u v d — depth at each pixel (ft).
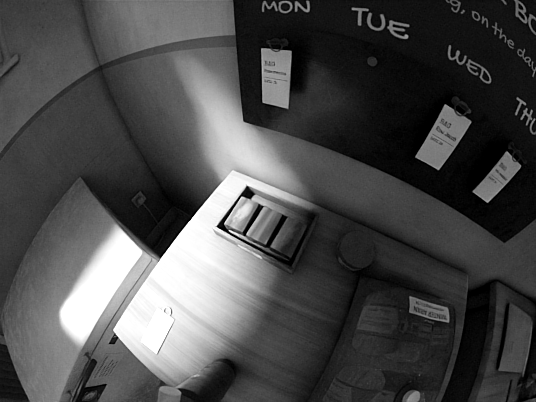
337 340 0.943
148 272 1.437
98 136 2.087
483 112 0.393
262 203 1.546
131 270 1.193
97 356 0.875
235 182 1.706
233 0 0.590
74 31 0.845
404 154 0.823
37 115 0.989
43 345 0.518
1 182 0.670
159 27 0.880
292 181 1.562
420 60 0.457
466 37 0.242
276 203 1.542
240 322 1.036
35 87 0.779
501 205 0.537
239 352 0.918
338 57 0.653
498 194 0.528
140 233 3.713
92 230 1.351
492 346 0.448
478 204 0.667
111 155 2.454
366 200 1.283
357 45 0.566
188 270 1.232
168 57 1.100
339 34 0.564
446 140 0.558
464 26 0.214
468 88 0.385
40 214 1.414
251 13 0.629
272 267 1.258
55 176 1.571
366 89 0.702
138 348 0.849
